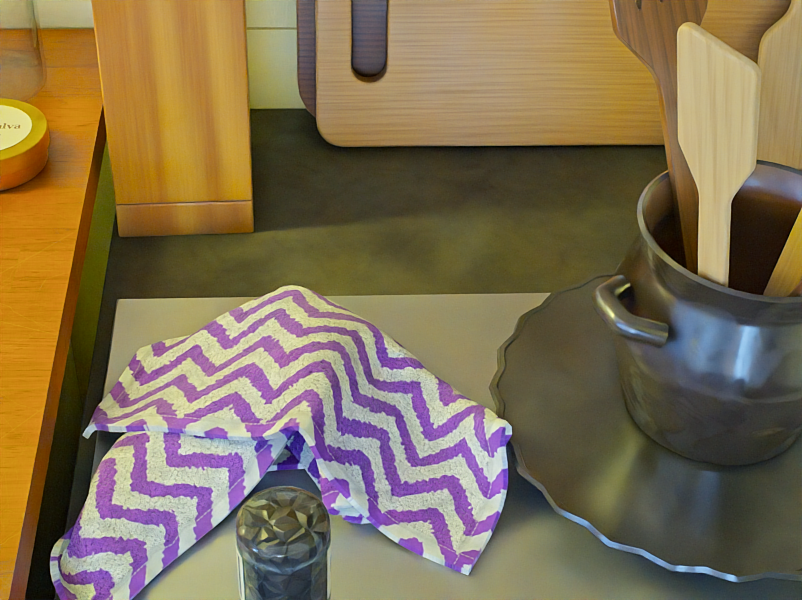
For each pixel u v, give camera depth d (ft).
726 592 2.458
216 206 3.270
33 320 2.686
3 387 2.538
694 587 2.464
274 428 2.523
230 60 3.018
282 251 3.284
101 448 2.674
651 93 3.607
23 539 2.291
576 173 3.587
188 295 3.144
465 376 2.873
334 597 2.418
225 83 3.055
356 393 2.630
